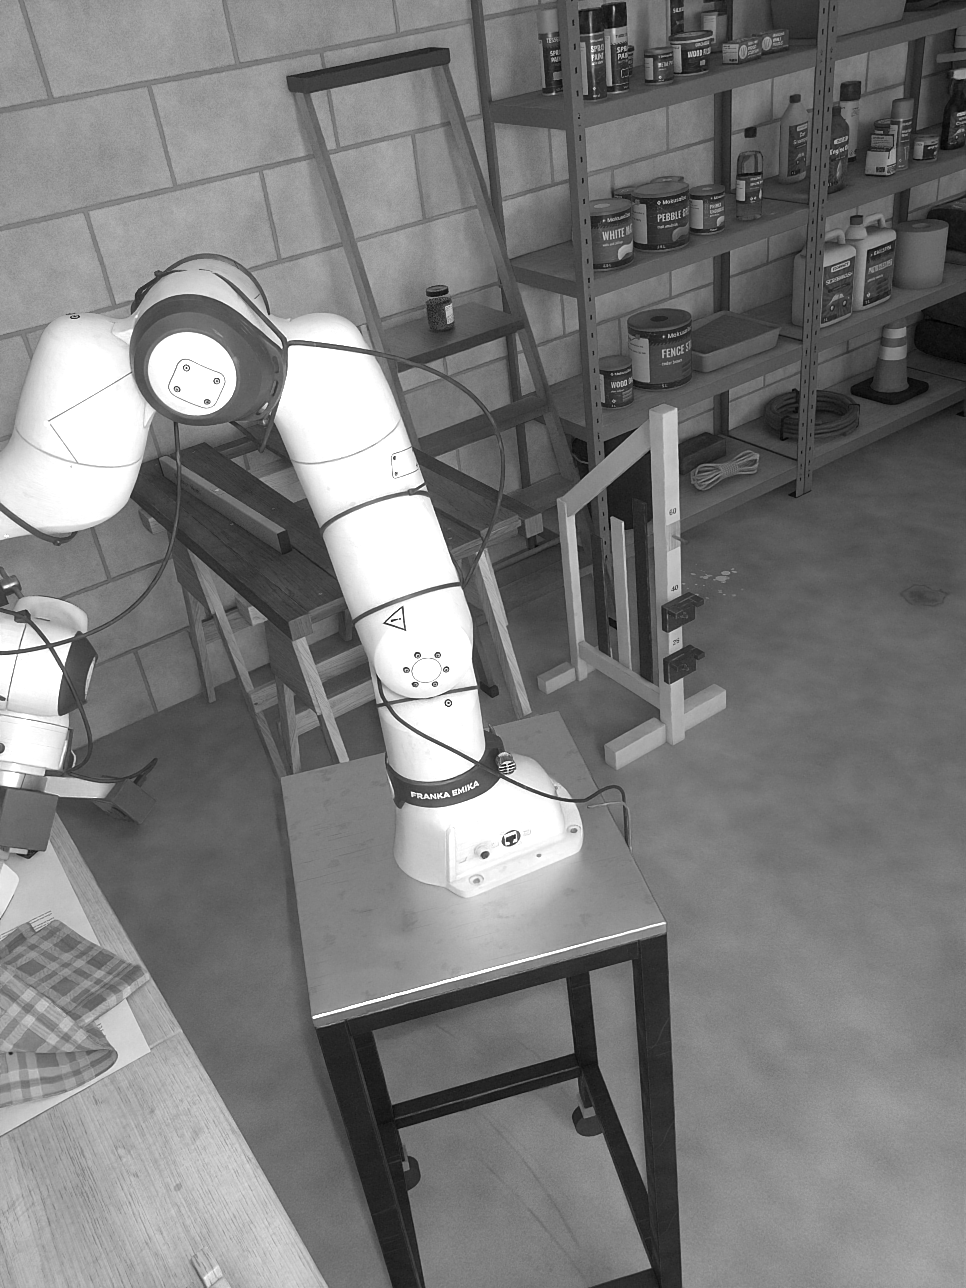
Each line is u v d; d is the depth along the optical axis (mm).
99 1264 974
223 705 3258
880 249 3731
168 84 2613
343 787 1436
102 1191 1030
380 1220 1342
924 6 3497
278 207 2871
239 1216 994
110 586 3022
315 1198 1963
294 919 2517
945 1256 1765
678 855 2541
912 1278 1744
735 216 3403
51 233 2597
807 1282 1755
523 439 3620
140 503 2715
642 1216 1660
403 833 1275
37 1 2408
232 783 2951
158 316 876
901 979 2196
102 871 2727
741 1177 1904
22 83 2450
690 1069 2084
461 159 3108
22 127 2482
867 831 2536
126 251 2705
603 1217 1875
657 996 1247
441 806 1219
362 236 3032
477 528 2304
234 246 2847
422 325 3097
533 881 1259
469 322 3074
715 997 2210
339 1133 2061
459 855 1249
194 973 2421
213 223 2795
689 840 2577
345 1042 1168
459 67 2999
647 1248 1622
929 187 4254
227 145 2740
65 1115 1102
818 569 3494
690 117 3494
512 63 3082
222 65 2663
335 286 3045
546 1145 1993
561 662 3236
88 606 3010
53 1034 1121
